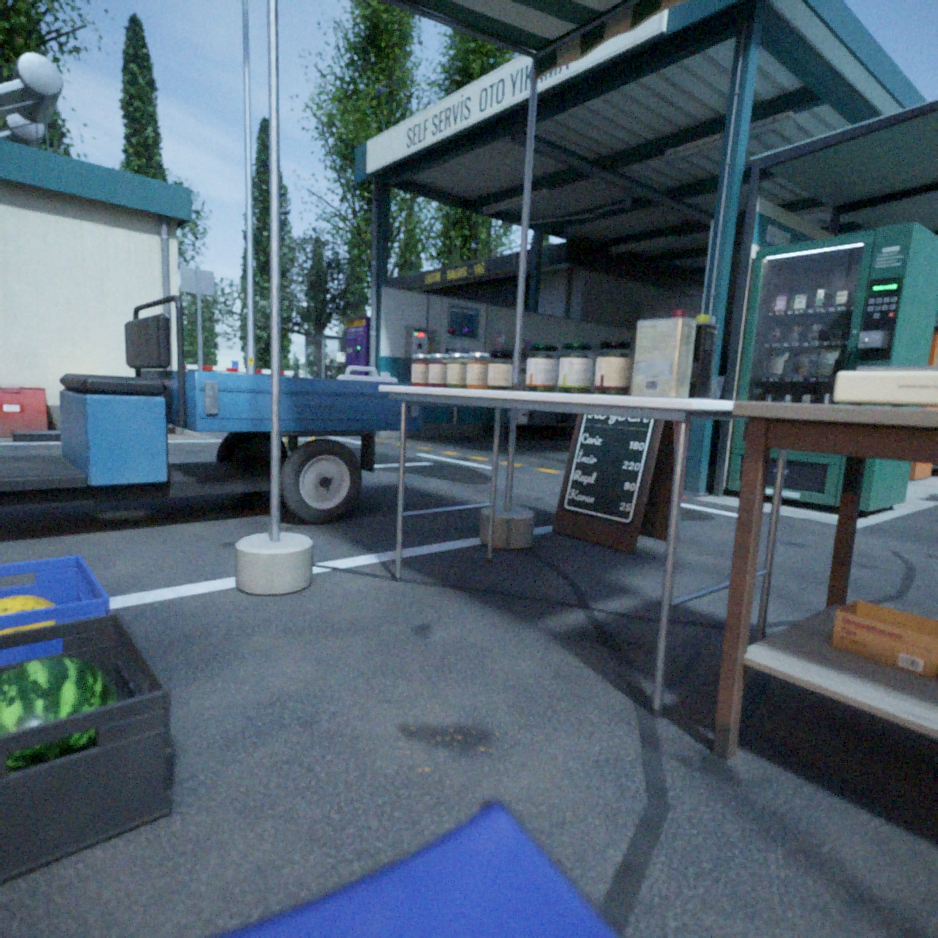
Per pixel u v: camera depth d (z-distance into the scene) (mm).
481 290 12370
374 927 382
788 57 4612
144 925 802
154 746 956
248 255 7327
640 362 1377
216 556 2419
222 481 2887
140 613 1814
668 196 7771
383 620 1838
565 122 6120
